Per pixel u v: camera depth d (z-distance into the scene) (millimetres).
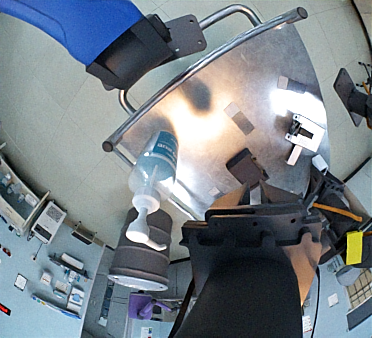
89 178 1501
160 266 1197
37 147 1272
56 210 1707
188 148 313
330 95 888
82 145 1267
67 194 1691
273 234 61
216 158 325
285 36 171
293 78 216
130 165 286
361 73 633
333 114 985
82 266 1731
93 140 1238
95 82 950
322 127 266
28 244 1233
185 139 302
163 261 1270
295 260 51
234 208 81
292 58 194
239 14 657
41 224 1378
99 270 4008
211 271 72
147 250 1239
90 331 2287
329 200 221
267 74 220
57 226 1594
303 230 52
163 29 99
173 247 2328
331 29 509
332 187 228
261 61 208
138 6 636
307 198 275
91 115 1104
